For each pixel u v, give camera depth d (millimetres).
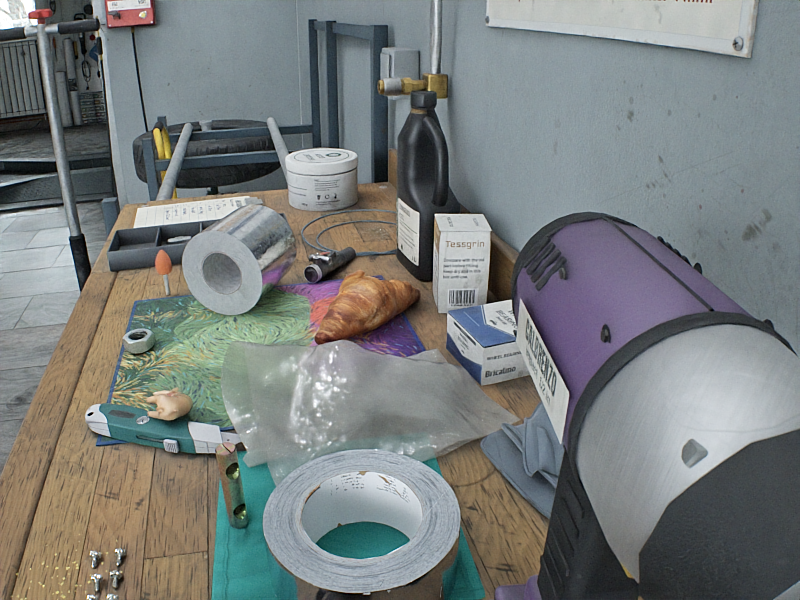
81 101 6932
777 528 107
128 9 2556
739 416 122
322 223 1030
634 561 133
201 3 2701
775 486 110
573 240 220
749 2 342
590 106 548
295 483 403
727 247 402
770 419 119
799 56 319
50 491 452
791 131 335
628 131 497
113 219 1179
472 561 402
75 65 6883
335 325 652
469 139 855
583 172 575
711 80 394
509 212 752
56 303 2656
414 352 650
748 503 111
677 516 119
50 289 2792
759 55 349
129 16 2569
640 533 129
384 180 1289
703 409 127
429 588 344
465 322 619
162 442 501
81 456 493
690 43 401
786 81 332
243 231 693
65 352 646
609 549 204
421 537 361
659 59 445
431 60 875
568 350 180
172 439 496
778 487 110
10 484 456
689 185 432
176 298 766
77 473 473
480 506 451
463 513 445
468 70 827
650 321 159
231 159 1806
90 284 809
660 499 125
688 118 423
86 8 6597
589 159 562
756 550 108
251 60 2869
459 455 504
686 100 423
